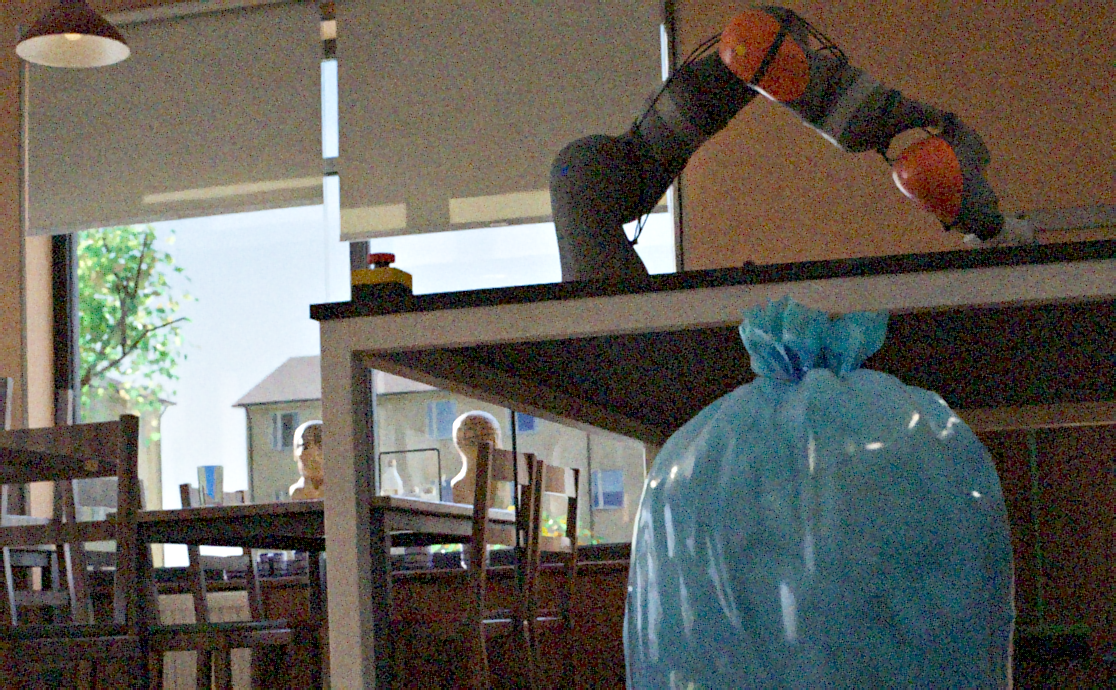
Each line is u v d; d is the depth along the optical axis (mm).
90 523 3572
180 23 5967
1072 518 5488
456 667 5802
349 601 2568
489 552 5866
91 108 6014
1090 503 5478
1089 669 5473
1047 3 5520
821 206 5630
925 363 3368
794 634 1753
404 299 2548
